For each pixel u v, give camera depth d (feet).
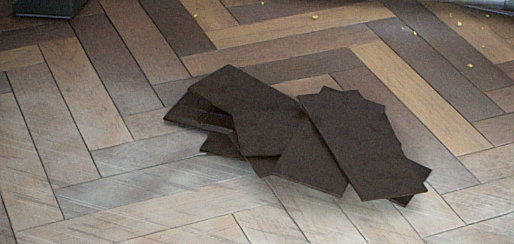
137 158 3.306
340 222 3.063
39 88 3.649
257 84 3.518
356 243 2.986
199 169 3.265
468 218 3.093
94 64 3.795
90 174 3.230
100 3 4.210
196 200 3.133
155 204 3.113
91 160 3.292
